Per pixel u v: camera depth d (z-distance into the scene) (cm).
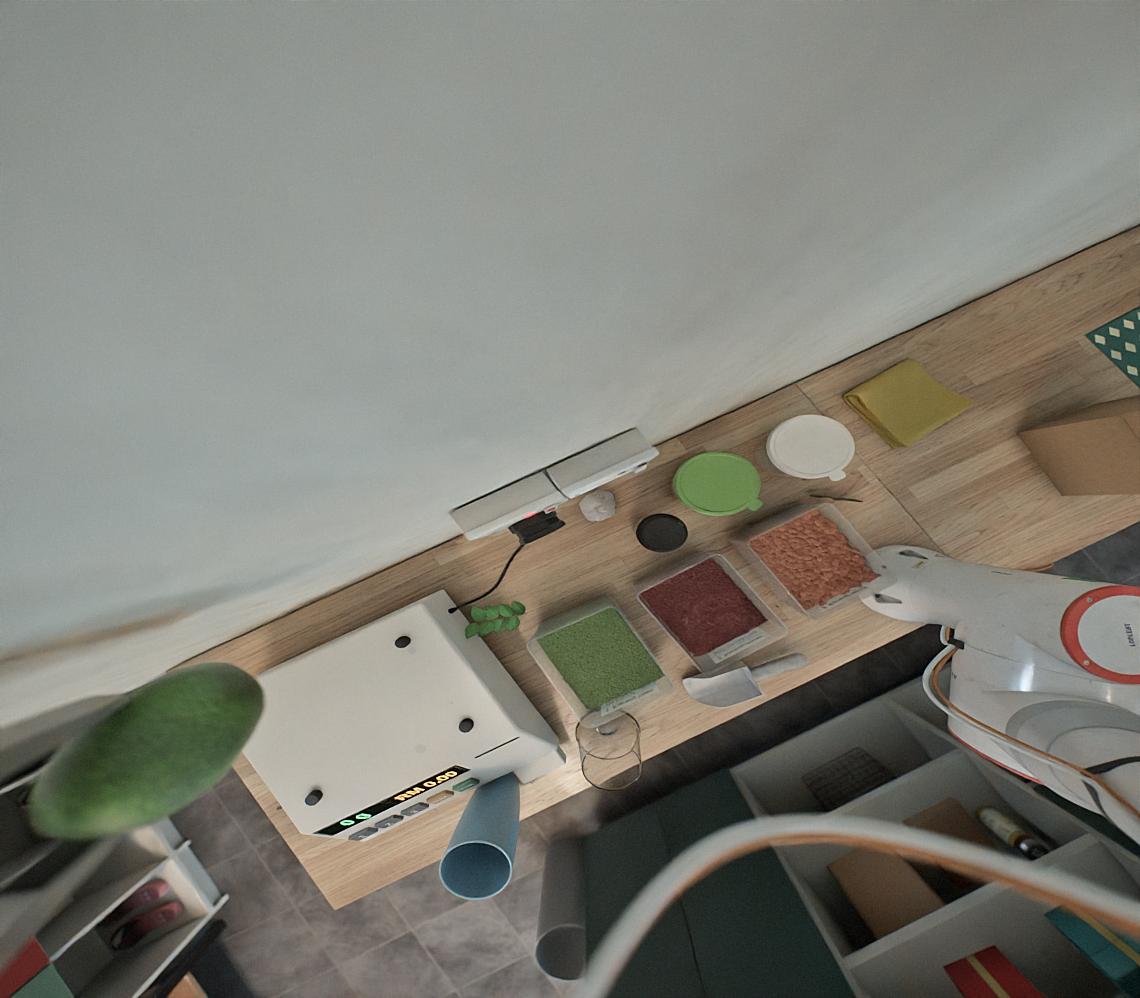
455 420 10.0
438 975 128.0
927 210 10.5
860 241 10.6
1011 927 71.6
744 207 6.4
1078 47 6.3
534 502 25.2
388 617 42.4
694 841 105.5
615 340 9.6
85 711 12.7
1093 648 29.4
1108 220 32.9
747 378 27.9
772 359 24.4
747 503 44.9
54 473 5.3
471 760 41.8
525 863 130.5
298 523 12.8
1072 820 76.7
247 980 127.9
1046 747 28.2
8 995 88.9
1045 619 30.9
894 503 51.4
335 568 28.2
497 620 48.1
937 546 51.1
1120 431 42.7
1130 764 23.9
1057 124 8.8
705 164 5.1
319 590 39.6
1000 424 52.2
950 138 7.3
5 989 89.1
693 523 51.2
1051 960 71.2
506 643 50.1
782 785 122.8
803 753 123.5
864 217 9.1
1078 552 138.0
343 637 43.0
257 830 131.3
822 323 20.0
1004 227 17.1
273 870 130.4
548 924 105.7
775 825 11.5
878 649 135.6
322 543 17.6
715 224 6.6
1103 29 6.1
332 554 21.7
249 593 22.0
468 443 12.6
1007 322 53.2
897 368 51.5
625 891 100.8
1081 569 137.6
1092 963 69.1
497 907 129.5
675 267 7.4
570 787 48.8
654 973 81.6
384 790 40.7
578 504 51.4
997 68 5.9
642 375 14.0
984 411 52.3
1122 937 65.3
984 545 51.0
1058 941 71.5
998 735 31.7
